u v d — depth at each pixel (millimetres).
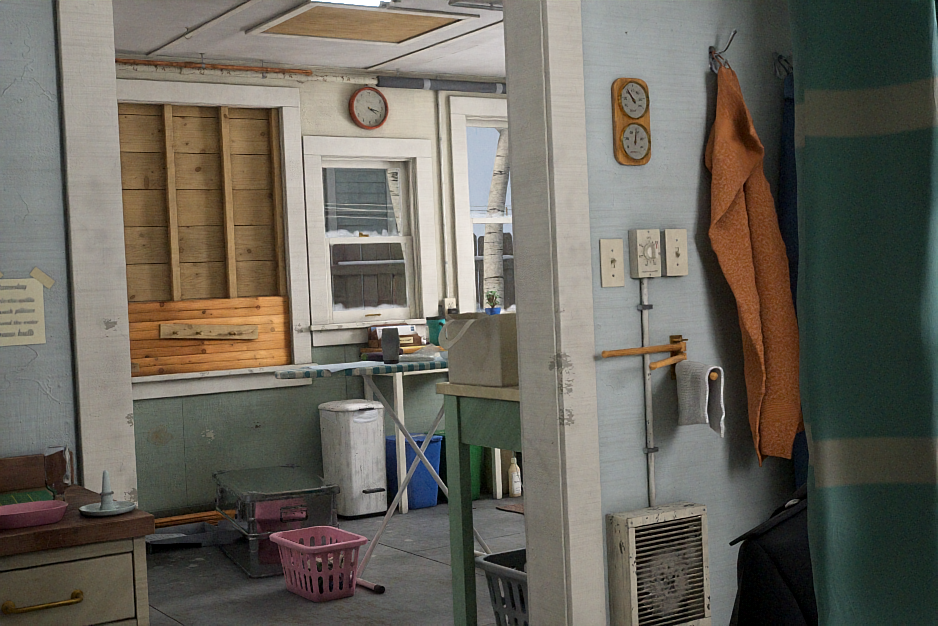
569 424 2936
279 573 5282
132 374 6189
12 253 2277
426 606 4667
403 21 5667
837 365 939
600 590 2986
